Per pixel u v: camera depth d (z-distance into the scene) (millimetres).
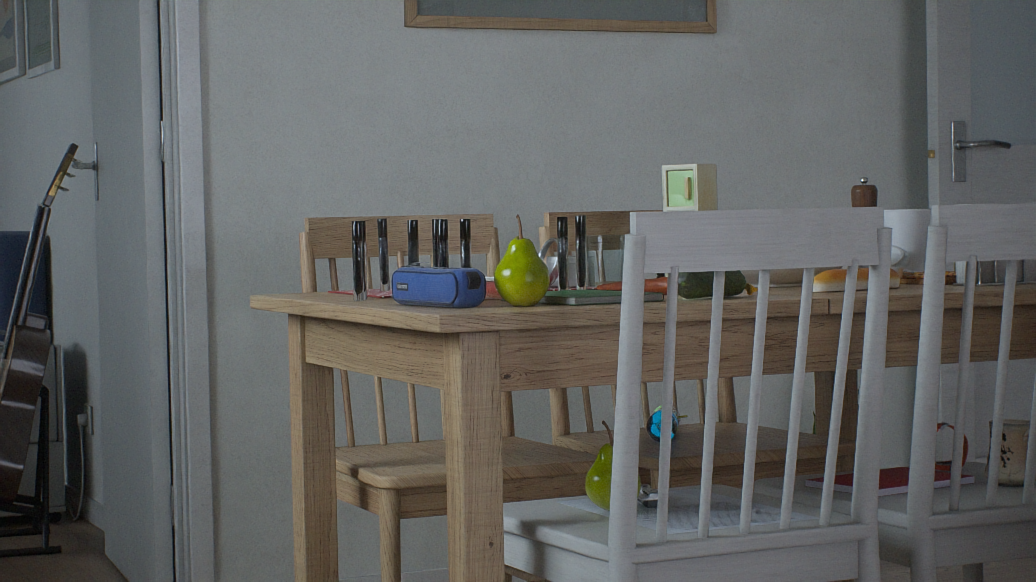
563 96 4557
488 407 2614
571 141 4568
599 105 4596
